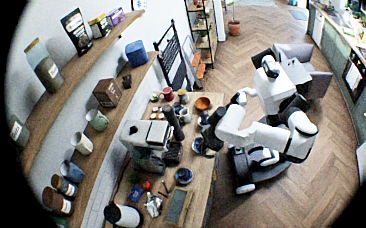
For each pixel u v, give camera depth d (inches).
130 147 37.97
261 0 224.40
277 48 81.38
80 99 30.69
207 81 114.91
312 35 133.74
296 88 30.79
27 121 16.47
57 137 23.95
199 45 113.92
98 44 27.64
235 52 133.22
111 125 30.79
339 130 69.28
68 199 18.49
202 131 28.79
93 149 27.25
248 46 136.77
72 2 24.65
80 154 26.67
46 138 21.23
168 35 74.44
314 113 81.63
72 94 28.44
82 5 27.64
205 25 104.85
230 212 57.71
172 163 42.05
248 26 163.15
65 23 20.96
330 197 47.50
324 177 55.81
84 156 26.28
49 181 19.64
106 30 29.59
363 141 51.37
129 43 43.81
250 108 93.74
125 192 37.18
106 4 35.13
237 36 150.95
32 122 16.03
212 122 23.93
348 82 70.20
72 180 20.93
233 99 53.12
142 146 35.95
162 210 33.21
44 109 17.43
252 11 192.86
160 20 65.67
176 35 73.22
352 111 70.79
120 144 43.67
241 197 61.61
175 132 43.47
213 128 24.26
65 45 25.49
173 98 57.76
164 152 43.88
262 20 170.68
